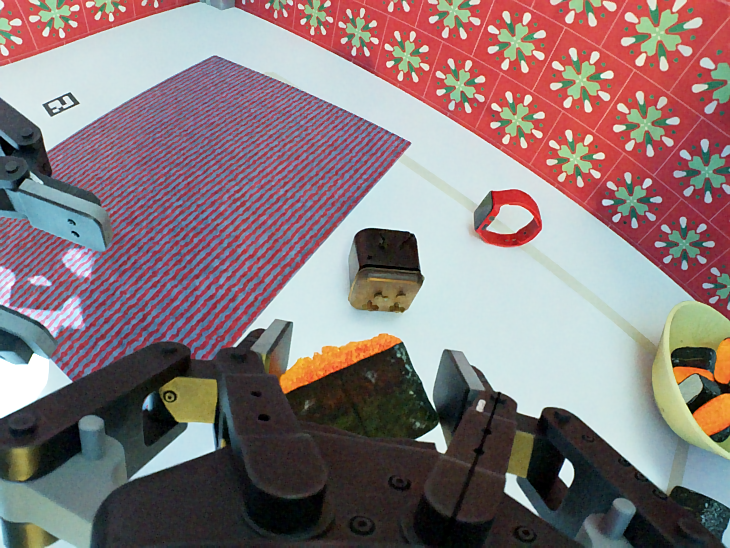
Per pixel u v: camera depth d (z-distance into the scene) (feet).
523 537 0.181
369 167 1.593
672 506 0.204
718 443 1.053
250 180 1.427
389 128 1.805
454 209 1.569
